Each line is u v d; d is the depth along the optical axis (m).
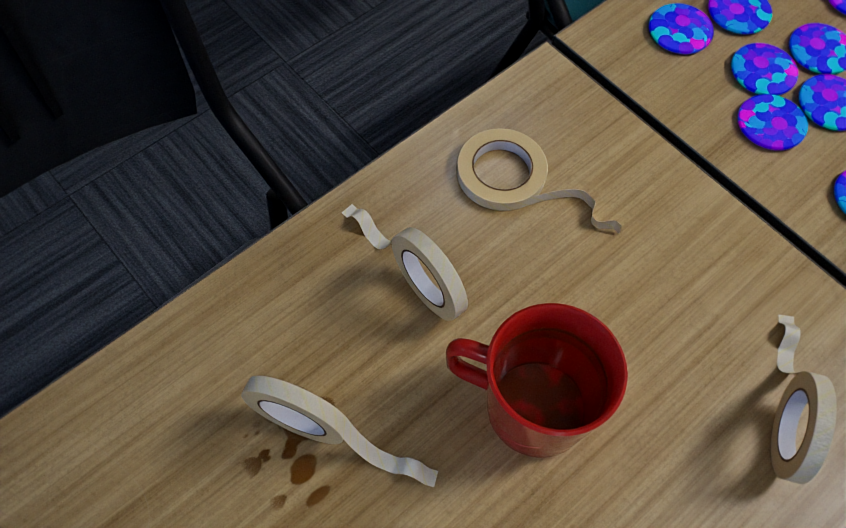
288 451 0.571
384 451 0.573
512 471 0.568
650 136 0.701
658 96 0.721
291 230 0.652
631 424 0.585
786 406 0.570
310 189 1.545
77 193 1.532
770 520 0.556
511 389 0.588
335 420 0.523
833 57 0.734
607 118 0.709
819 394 0.522
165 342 0.607
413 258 0.612
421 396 0.592
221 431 0.577
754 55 0.733
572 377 0.589
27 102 0.768
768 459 0.575
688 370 0.605
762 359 0.610
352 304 0.624
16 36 0.703
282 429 0.579
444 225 0.657
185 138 1.593
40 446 0.570
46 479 0.560
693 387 0.599
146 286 1.447
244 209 1.523
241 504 0.555
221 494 0.557
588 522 0.554
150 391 0.590
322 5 1.758
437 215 0.661
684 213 0.666
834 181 0.683
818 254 0.653
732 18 0.753
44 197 1.527
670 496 0.562
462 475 0.566
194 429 0.578
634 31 0.755
